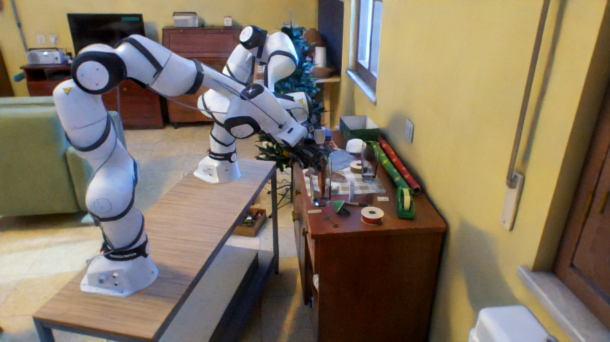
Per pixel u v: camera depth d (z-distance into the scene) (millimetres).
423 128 1725
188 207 1753
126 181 1168
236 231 2790
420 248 1554
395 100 2070
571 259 987
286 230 2859
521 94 1066
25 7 4309
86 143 1102
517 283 1116
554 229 1008
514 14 1081
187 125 4725
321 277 1555
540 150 1002
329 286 1577
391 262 1565
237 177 1988
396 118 2066
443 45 1505
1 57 4434
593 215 915
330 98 4008
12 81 4588
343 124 2246
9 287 2324
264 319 2134
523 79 1055
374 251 1534
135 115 4468
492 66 1193
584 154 929
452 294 1516
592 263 924
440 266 1611
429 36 1625
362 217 1523
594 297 919
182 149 4104
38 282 2364
